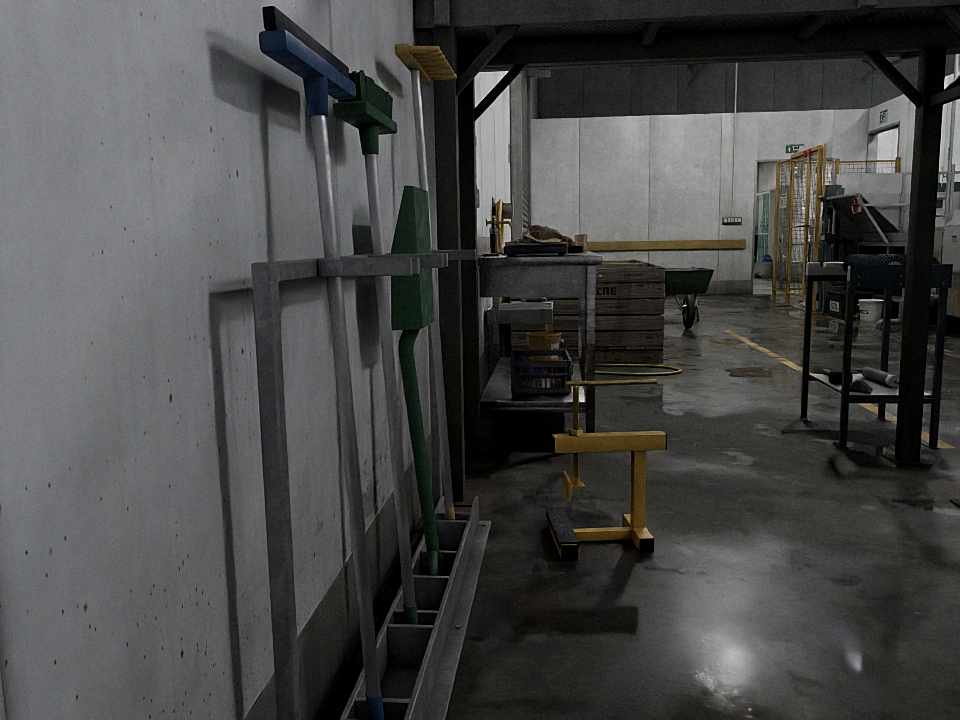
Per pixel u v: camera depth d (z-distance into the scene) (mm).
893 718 1625
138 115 942
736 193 13380
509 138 8294
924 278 3316
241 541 1245
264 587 1342
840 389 3814
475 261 3484
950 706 1662
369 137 1689
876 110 12703
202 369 1110
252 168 1294
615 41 3313
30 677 747
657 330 6262
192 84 1082
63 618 797
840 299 9416
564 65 3466
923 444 3727
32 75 752
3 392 711
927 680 1761
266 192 1356
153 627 974
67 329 804
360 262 1332
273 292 1134
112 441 885
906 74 19483
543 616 2086
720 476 3286
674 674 1802
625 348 6291
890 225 9048
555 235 3849
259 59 1326
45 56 771
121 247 904
